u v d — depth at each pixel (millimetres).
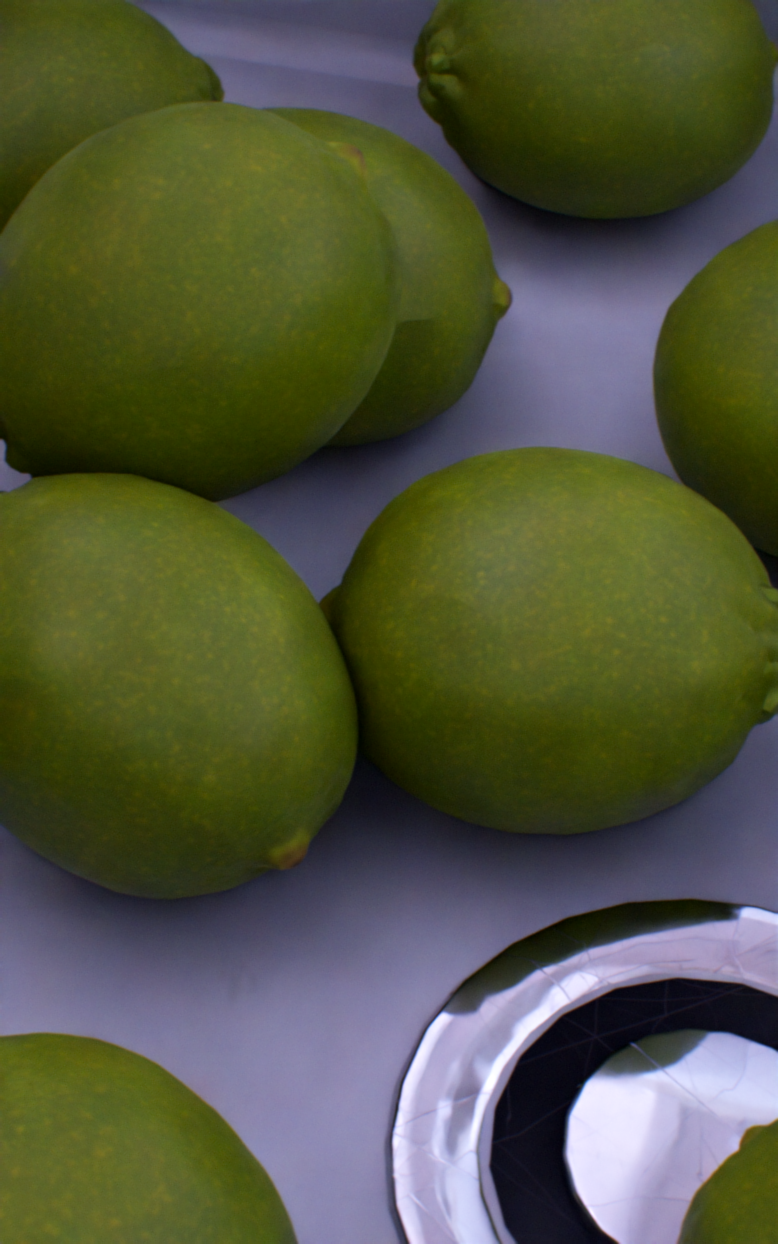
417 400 416
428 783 355
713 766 353
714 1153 335
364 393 375
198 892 352
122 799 332
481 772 348
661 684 340
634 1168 334
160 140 351
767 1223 276
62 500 342
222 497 377
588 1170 334
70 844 342
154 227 345
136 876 344
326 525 426
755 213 490
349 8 520
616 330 464
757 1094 342
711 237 484
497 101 452
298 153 354
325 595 374
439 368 414
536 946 362
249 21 528
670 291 472
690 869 374
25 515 341
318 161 356
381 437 427
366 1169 338
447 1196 333
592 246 482
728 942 363
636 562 343
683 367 397
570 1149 336
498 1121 342
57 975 360
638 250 481
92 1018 355
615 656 339
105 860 342
